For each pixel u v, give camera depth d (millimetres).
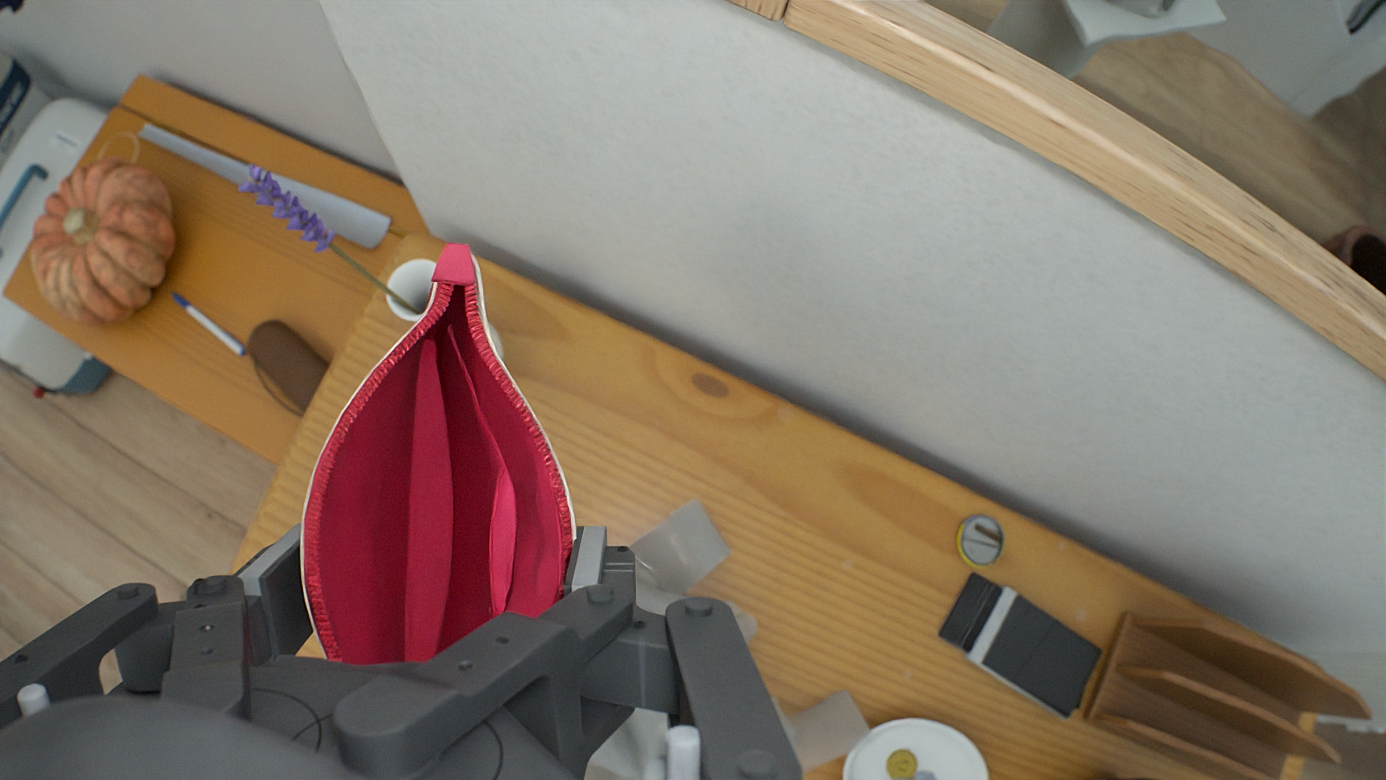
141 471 1239
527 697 128
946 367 462
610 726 144
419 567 253
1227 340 303
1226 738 561
